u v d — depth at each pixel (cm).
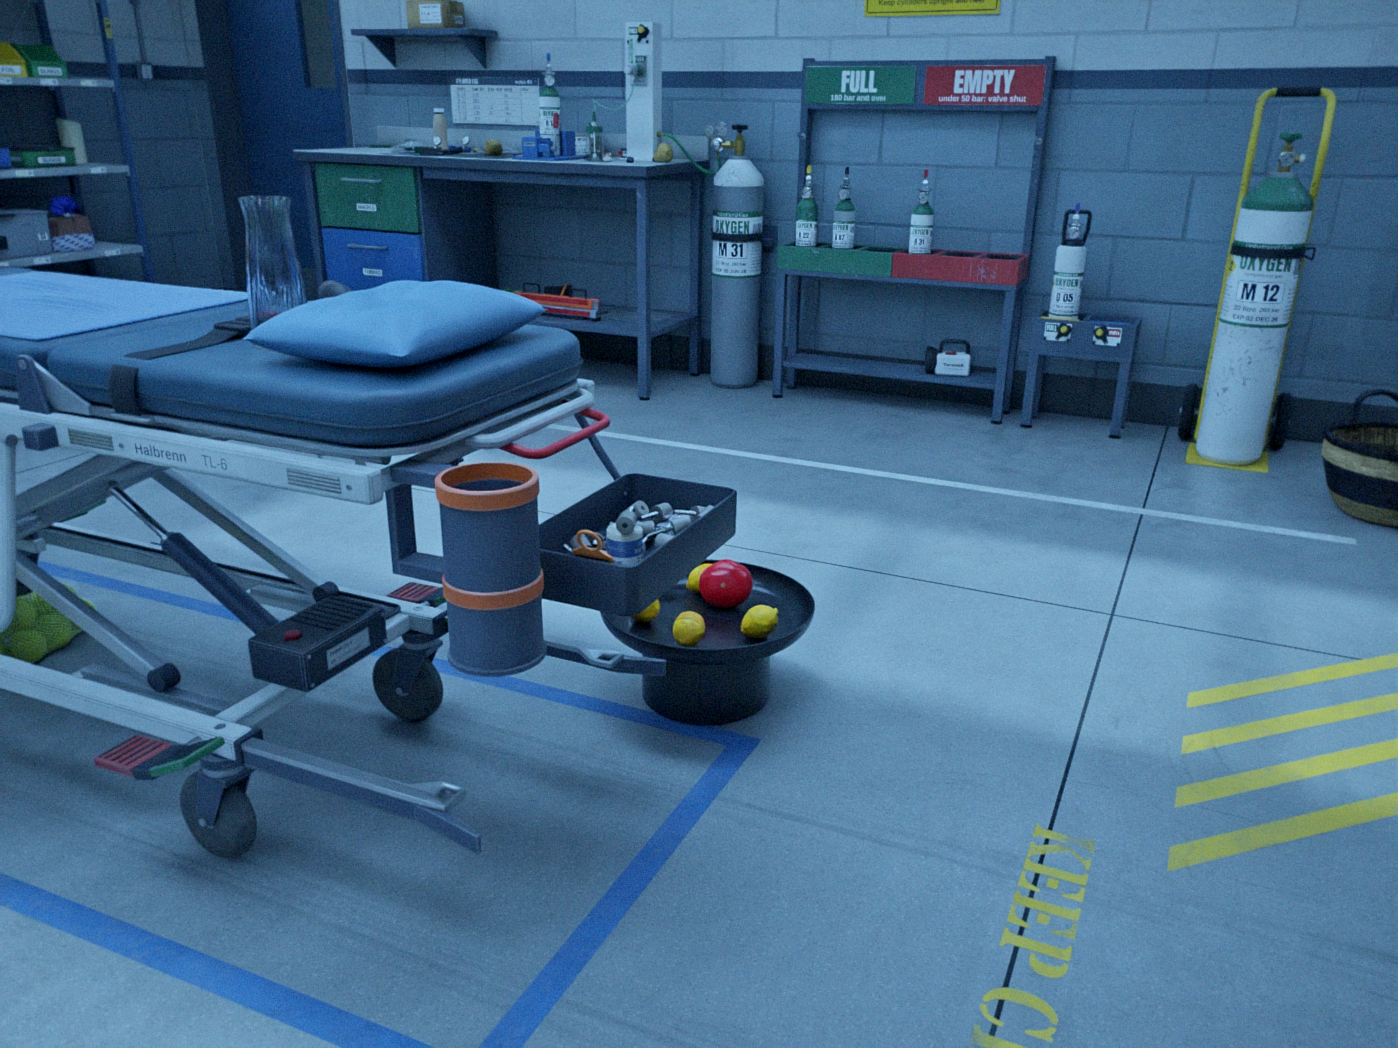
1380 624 266.5
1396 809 197.1
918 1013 151.6
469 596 138.6
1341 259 386.1
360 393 138.5
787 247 439.1
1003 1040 147.5
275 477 143.4
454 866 179.1
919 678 238.7
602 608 151.0
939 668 243.0
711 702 217.6
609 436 406.2
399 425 139.3
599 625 260.8
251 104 577.8
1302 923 169.6
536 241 515.7
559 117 452.8
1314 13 367.9
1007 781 203.1
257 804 194.3
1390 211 376.2
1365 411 397.9
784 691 232.7
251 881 175.5
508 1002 152.6
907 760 209.0
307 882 175.3
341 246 493.4
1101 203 411.3
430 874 177.2
